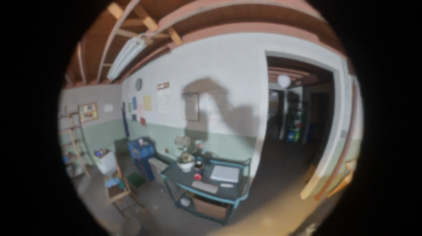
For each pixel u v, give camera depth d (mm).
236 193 544
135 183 1121
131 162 1724
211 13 540
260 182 1344
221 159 1032
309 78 1190
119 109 1924
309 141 2272
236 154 950
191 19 620
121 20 193
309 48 390
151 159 1303
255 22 532
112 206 440
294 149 2179
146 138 1605
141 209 668
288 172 1373
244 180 976
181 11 398
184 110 1048
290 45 493
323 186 450
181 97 1031
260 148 827
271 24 472
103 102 1386
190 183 658
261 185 1267
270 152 2312
